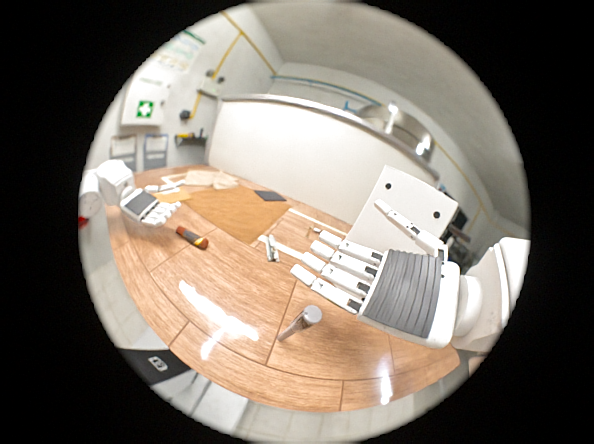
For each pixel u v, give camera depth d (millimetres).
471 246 1394
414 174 561
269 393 61
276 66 1021
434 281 59
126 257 84
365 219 227
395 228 182
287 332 112
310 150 660
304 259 141
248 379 71
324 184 722
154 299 86
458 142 838
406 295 68
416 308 56
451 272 55
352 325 197
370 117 687
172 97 350
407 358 117
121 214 117
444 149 1064
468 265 876
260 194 629
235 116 633
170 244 182
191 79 367
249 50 512
